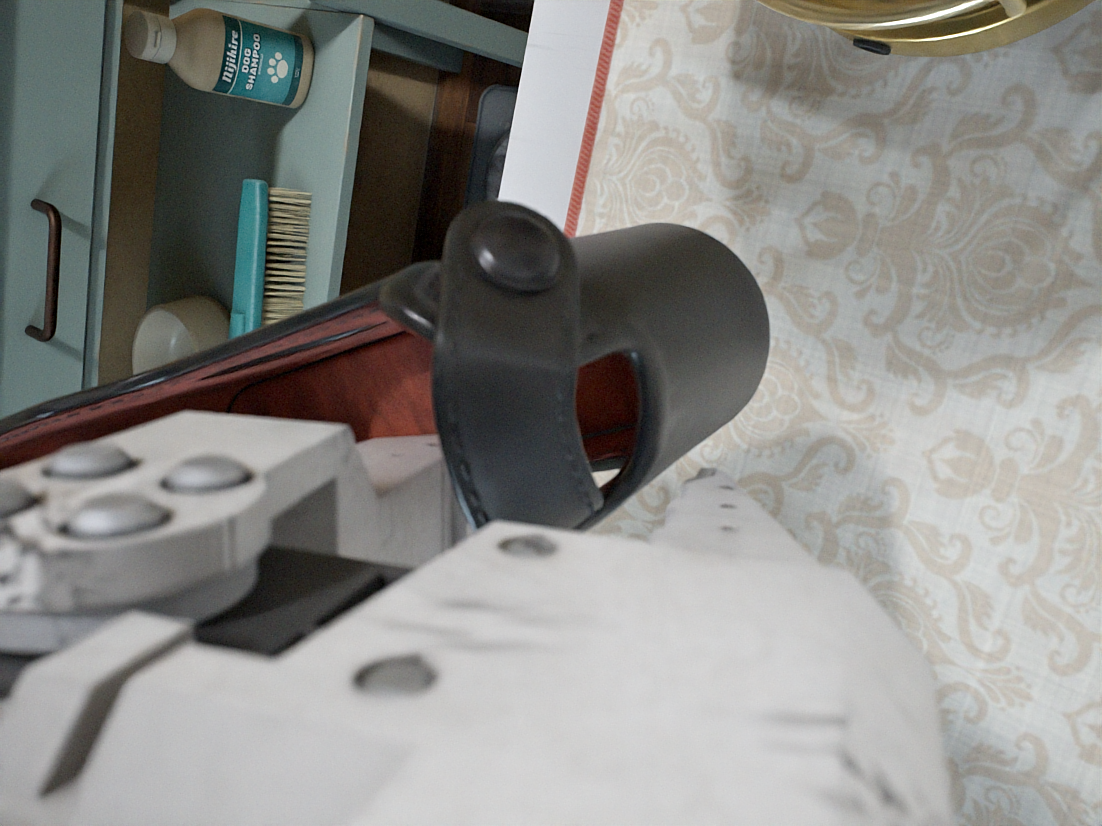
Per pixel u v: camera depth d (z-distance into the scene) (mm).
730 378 142
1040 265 218
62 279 760
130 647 53
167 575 59
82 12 713
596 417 179
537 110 299
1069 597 221
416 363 197
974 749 237
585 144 286
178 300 1089
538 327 95
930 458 236
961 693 237
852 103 239
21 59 689
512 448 96
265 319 1005
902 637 64
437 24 1000
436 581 61
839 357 247
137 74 1108
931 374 234
